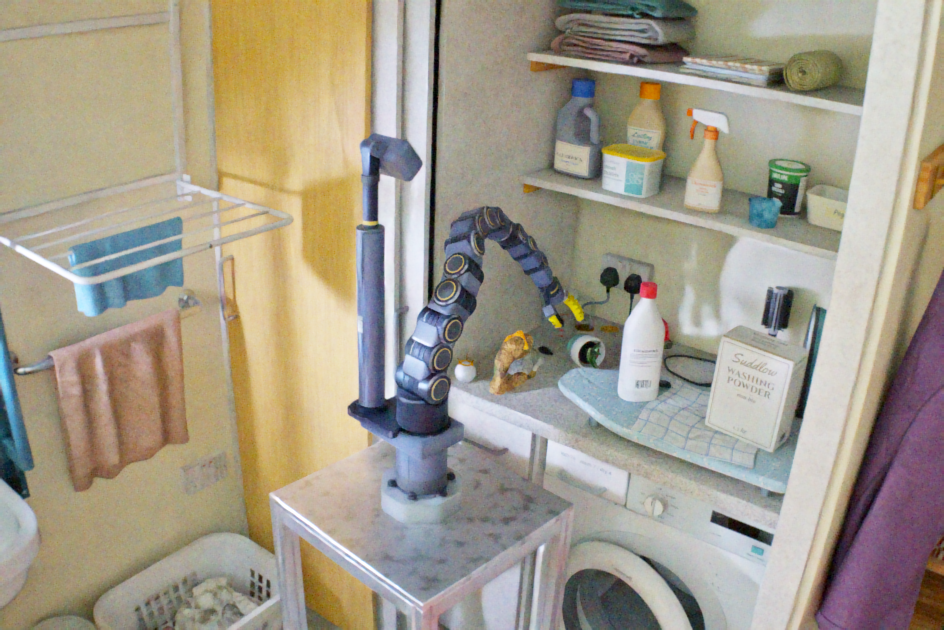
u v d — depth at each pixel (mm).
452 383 2060
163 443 2244
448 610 2354
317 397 2191
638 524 1898
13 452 1789
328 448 2227
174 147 2078
